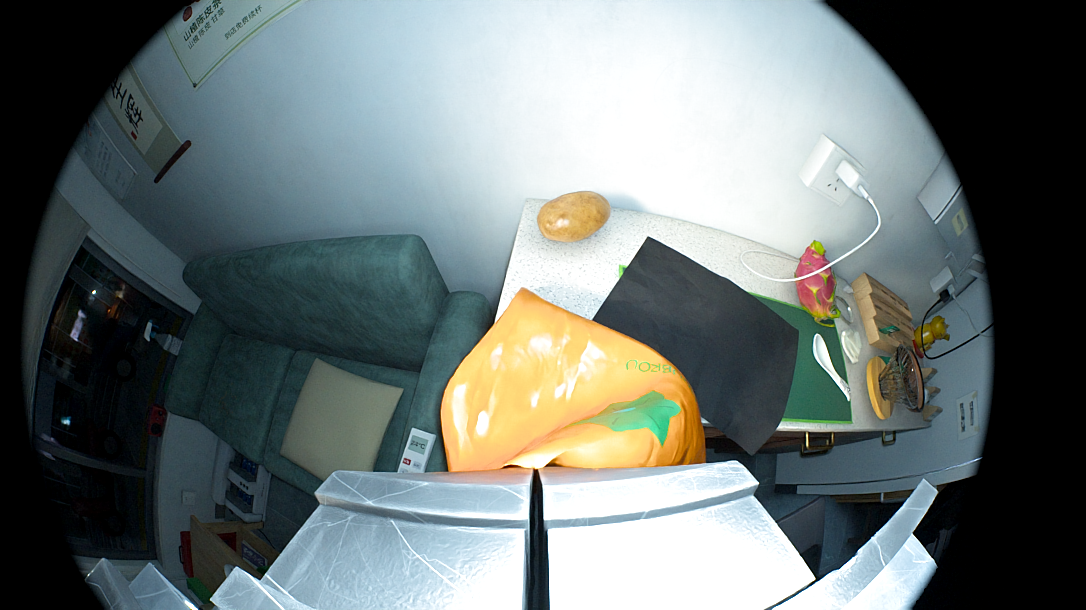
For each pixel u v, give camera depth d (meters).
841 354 0.249
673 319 0.298
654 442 0.144
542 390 0.272
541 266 0.345
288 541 0.922
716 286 0.310
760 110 0.154
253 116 0.226
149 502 0.482
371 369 0.797
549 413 0.264
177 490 0.675
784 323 0.280
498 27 0.154
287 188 0.408
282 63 0.152
